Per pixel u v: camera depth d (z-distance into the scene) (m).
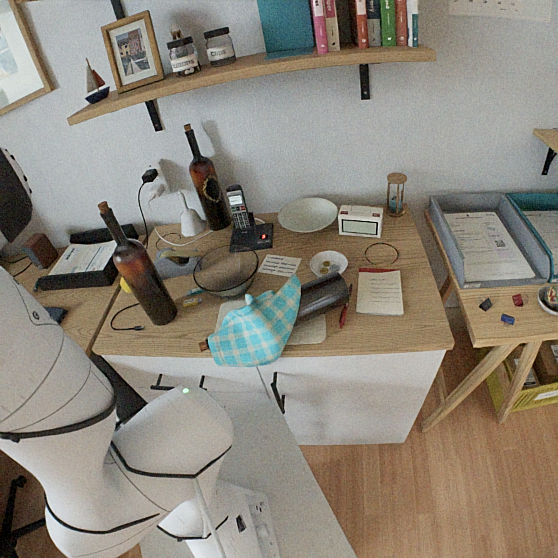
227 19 0.698
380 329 0.707
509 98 0.739
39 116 0.897
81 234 1.202
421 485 1.047
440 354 0.684
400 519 0.980
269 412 0.708
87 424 0.220
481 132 0.829
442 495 1.001
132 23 0.636
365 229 0.908
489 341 0.651
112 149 0.987
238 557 0.441
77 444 0.216
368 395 0.844
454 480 1.027
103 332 0.848
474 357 1.360
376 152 0.929
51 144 0.974
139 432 0.312
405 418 0.948
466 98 0.768
